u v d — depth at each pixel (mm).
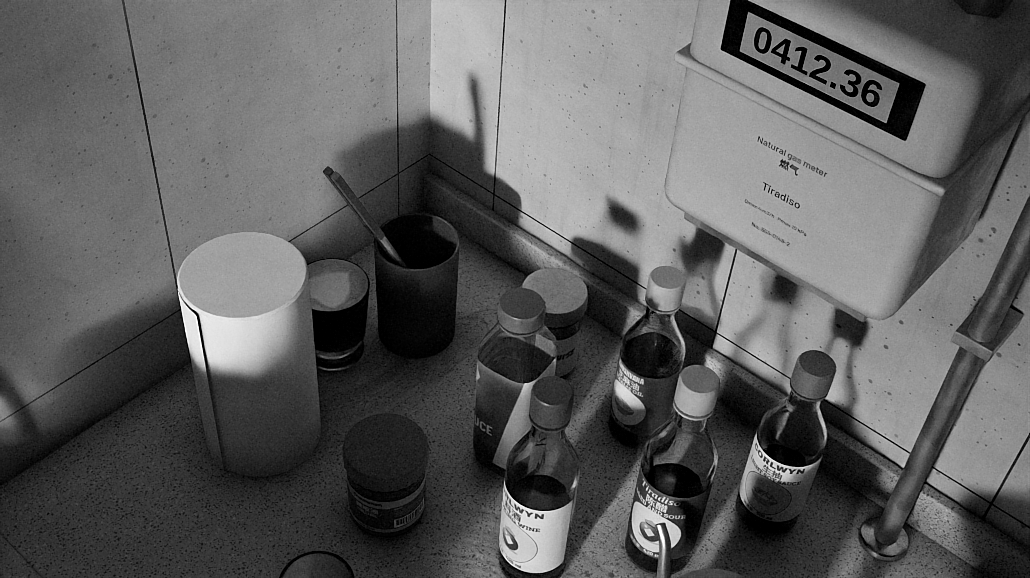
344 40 1190
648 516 1046
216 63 1075
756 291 1157
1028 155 894
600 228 1264
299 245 1302
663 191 1173
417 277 1184
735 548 1126
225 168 1153
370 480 1046
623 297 1282
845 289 854
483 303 1334
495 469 1162
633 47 1104
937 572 1120
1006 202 927
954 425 1075
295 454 1149
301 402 1112
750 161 854
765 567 1113
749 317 1181
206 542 1098
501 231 1357
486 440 1138
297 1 1113
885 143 770
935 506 1118
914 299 1033
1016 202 921
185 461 1161
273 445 1123
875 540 1132
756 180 859
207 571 1077
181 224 1145
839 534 1144
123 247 1102
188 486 1141
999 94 755
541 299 1046
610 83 1147
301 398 1108
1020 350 987
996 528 1098
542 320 1044
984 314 922
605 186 1226
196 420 1197
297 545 1102
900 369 1084
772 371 1198
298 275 1043
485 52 1246
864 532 1139
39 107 955
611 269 1286
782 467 1063
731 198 884
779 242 874
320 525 1118
